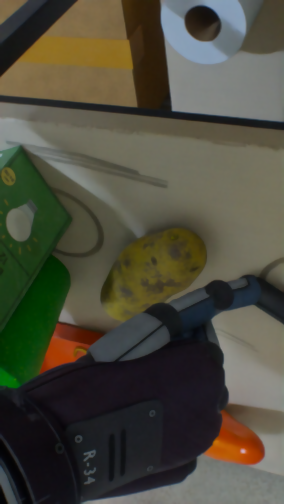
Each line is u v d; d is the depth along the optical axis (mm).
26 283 352
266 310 361
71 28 867
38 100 377
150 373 217
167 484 240
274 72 752
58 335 484
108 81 914
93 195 369
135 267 356
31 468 169
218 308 251
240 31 623
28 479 167
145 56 922
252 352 434
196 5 619
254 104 797
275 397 468
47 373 211
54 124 337
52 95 975
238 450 445
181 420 223
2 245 338
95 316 475
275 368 438
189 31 647
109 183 356
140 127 323
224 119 336
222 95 805
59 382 205
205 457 610
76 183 367
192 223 356
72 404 198
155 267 347
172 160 325
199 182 330
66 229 387
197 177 328
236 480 588
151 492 590
